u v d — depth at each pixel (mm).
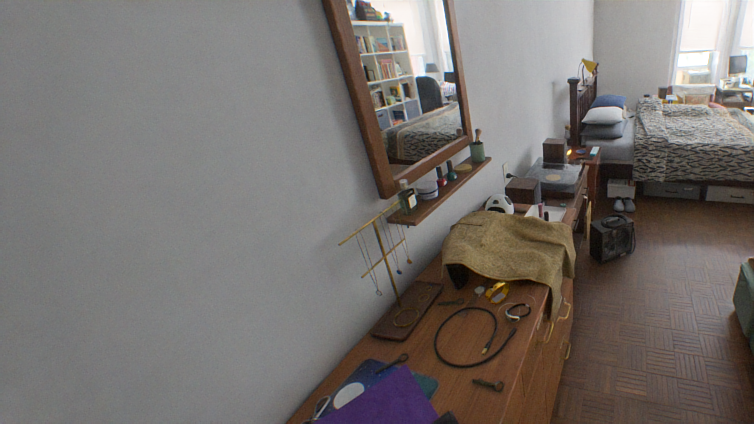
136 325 486
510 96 1898
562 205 1878
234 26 578
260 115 628
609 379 1648
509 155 1949
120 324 470
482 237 1161
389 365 810
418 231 1137
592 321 1981
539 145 2579
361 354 851
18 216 385
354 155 850
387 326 922
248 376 640
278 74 655
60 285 417
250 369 643
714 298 2127
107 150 447
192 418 559
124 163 463
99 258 447
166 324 518
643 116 3835
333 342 827
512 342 873
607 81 5497
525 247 1236
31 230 394
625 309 2061
